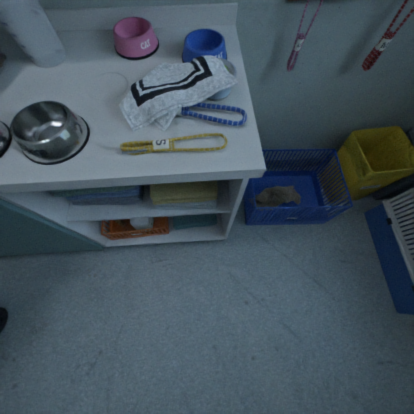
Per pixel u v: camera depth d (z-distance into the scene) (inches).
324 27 28.40
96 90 22.21
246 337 43.54
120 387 40.36
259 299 46.41
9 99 21.66
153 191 30.22
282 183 57.77
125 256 50.18
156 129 20.07
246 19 26.86
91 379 40.87
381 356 42.30
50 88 22.32
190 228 48.10
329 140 50.37
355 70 34.38
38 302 46.25
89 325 44.46
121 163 18.56
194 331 43.99
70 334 43.83
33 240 36.25
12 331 44.13
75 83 22.63
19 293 47.00
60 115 19.63
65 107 18.36
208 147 19.21
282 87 36.21
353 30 29.04
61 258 50.00
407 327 44.29
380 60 33.23
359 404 39.40
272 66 32.68
